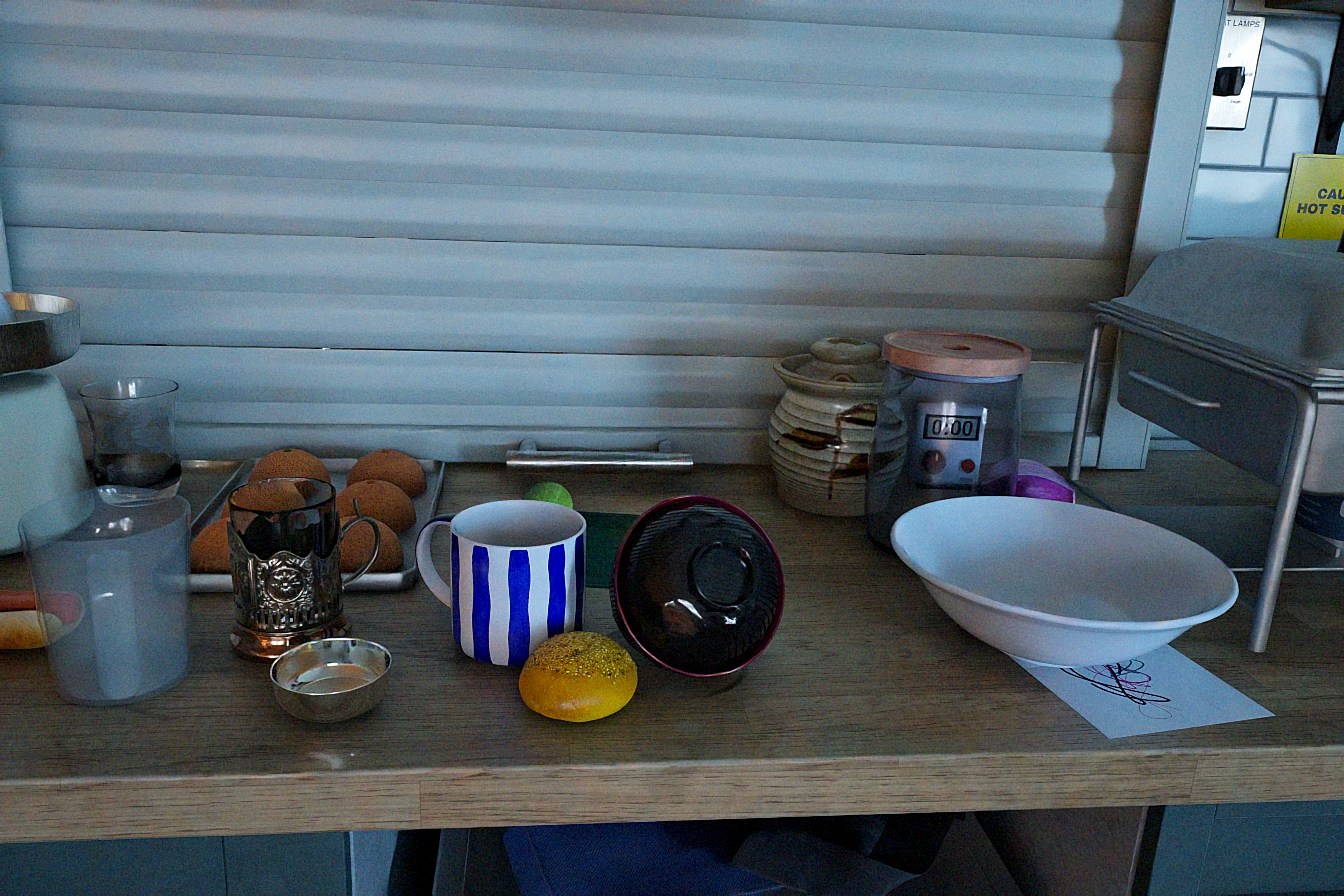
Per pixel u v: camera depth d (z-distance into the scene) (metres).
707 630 0.661
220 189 1.029
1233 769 0.661
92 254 1.023
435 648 0.733
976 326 1.142
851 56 1.064
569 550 0.699
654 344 1.111
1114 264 1.145
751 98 1.066
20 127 0.993
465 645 0.712
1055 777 0.648
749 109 1.068
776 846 0.826
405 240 1.058
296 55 1.014
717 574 0.666
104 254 1.024
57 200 1.014
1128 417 1.171
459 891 0.810
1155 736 0.666
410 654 0.723
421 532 0.765
